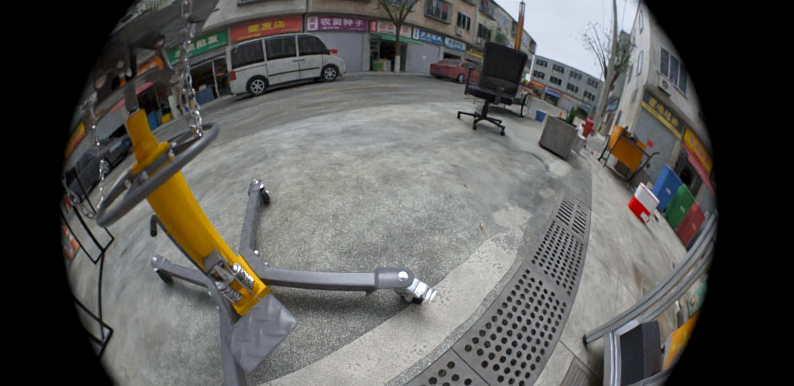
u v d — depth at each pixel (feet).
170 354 0.749
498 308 1.694
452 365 1.350
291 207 2.728
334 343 1.420
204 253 1.006
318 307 1.672
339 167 3.641
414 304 1.763
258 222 2.447
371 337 1.494
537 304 1.668
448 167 3.861
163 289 1.296
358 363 1.299
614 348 0.648
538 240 2.424
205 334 1.148
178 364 0.723
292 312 1.591
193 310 1.290
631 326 0.687
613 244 2.270
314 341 1.408
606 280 1.708
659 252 1.776
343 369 1.243
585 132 8.060
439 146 4.676
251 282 1.355
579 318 1.400
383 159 3.951
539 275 1.966
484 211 2.872
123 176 0.461
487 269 2.074
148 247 1.658
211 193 2.894
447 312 1.694
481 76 4.970
